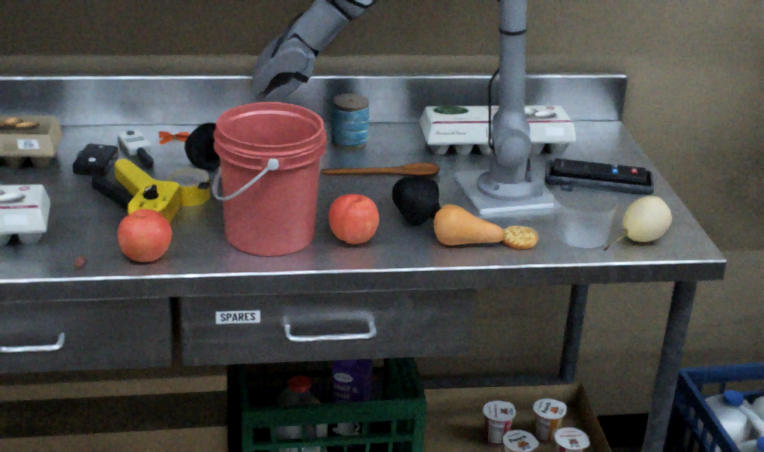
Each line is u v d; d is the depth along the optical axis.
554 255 1.968
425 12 2.352
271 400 2.620
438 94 2.391
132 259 1.864
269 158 1.812
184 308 1.892
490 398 2.604
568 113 2.454
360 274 1.895
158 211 1.940
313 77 2.336
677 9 2.427
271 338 1.944
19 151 2.110
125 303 1.872
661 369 2.127
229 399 2.615
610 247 2.003
